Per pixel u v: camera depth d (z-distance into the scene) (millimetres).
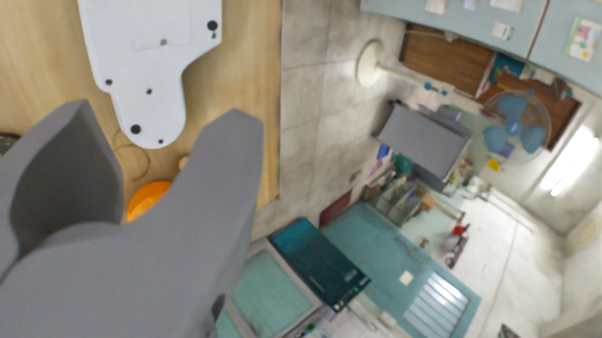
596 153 1950
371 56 1563
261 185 415
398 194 3295
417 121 2030
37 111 134
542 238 2596
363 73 1626
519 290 1999
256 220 1789
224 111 285
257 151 82
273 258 1810
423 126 1991
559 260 2247
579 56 497
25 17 93
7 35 89
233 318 1388
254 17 239
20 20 91
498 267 2287
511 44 697
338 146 2020
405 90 2363
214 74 248
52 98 140
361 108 1941
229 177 67
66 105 73
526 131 965
